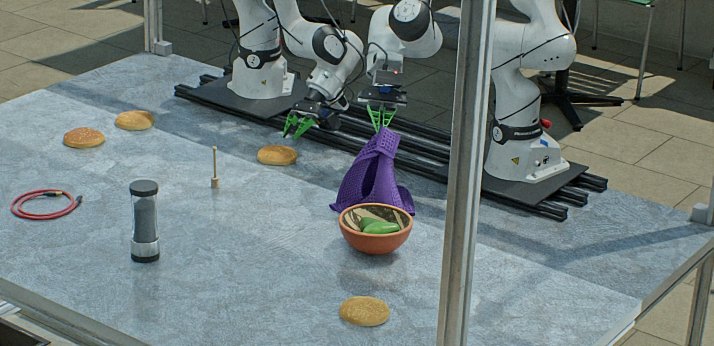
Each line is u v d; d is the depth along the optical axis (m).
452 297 2.369
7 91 6.282
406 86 6.546
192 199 3.488
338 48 3.723
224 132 3.874
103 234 3.300
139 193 3.111
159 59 4.369
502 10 7.637
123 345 2.923
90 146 3.741
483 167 3.647
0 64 6.581
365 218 3.292
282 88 4.033
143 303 3.020
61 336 4.446
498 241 3.353
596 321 3.032
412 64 6.815
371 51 3.438
